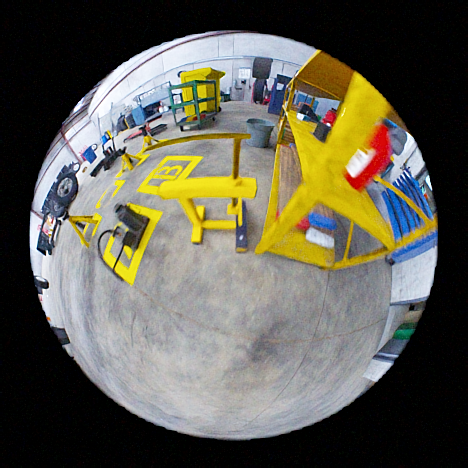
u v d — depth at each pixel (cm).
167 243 64.6
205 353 41.8
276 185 68.3
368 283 54.1
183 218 71.0
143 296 51.5
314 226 53.5
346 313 47.4
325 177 13.0
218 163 92.4
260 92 144.2
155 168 92.6
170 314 49.6
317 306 52.3
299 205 21.1
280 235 35.8
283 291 56.7
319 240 51.5
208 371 36.0
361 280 56.0
